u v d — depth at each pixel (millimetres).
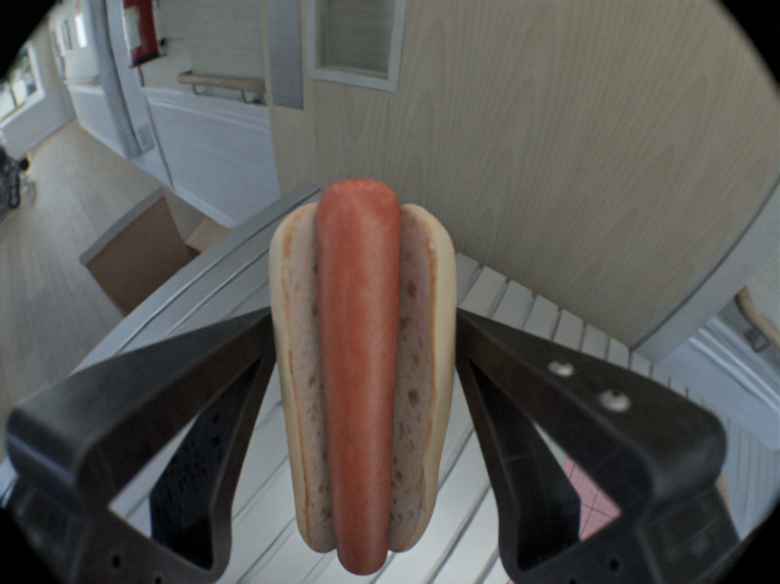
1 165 1423
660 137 325
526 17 317
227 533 53
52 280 1323
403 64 465
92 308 1251
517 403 56
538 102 404
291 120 670
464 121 491
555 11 289
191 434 60
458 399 385
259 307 447
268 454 322
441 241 68
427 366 78
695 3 154
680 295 498
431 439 83
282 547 258
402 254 77
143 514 244
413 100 508
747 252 335
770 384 410
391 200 64
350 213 60
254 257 507
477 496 319
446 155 556
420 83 478
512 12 321
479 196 580
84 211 1755
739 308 391
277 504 288
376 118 570
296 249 69
